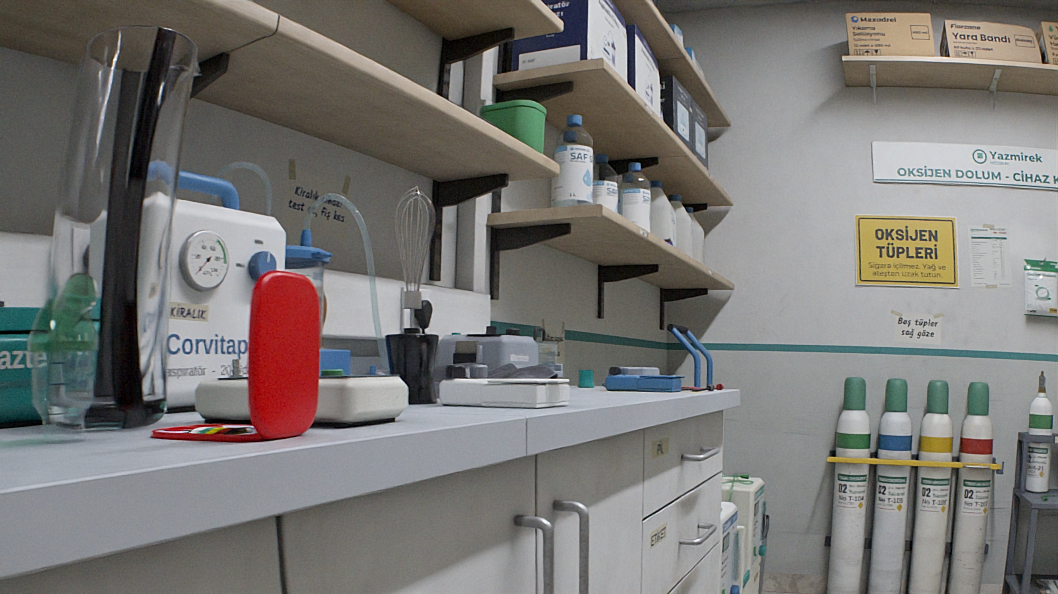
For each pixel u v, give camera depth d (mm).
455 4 1286
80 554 224
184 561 307
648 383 1203
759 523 2287
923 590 2728
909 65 2492
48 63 633
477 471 571
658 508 1045
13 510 196
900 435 2726
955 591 2692
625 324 2693
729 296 3094
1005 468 2730
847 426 2803
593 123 1979
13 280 602
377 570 454
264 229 679
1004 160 2603
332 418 453
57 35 572
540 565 685
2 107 586
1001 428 2726
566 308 2192
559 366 1499
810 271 2963
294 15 1039
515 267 1876
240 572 343
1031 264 2585
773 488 3092
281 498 333
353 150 1220
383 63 1289
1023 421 2689
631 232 1792
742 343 3092
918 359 2833
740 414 3119
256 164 1023
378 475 407
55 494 214
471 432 502
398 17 1309
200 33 669
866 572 2972
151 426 455
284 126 1047
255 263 658
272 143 1049
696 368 2538
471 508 564
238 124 973
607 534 852
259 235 674
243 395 466
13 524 196
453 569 542
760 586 2835
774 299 3028
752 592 2243
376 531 453
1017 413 2696
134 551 279
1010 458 2720
